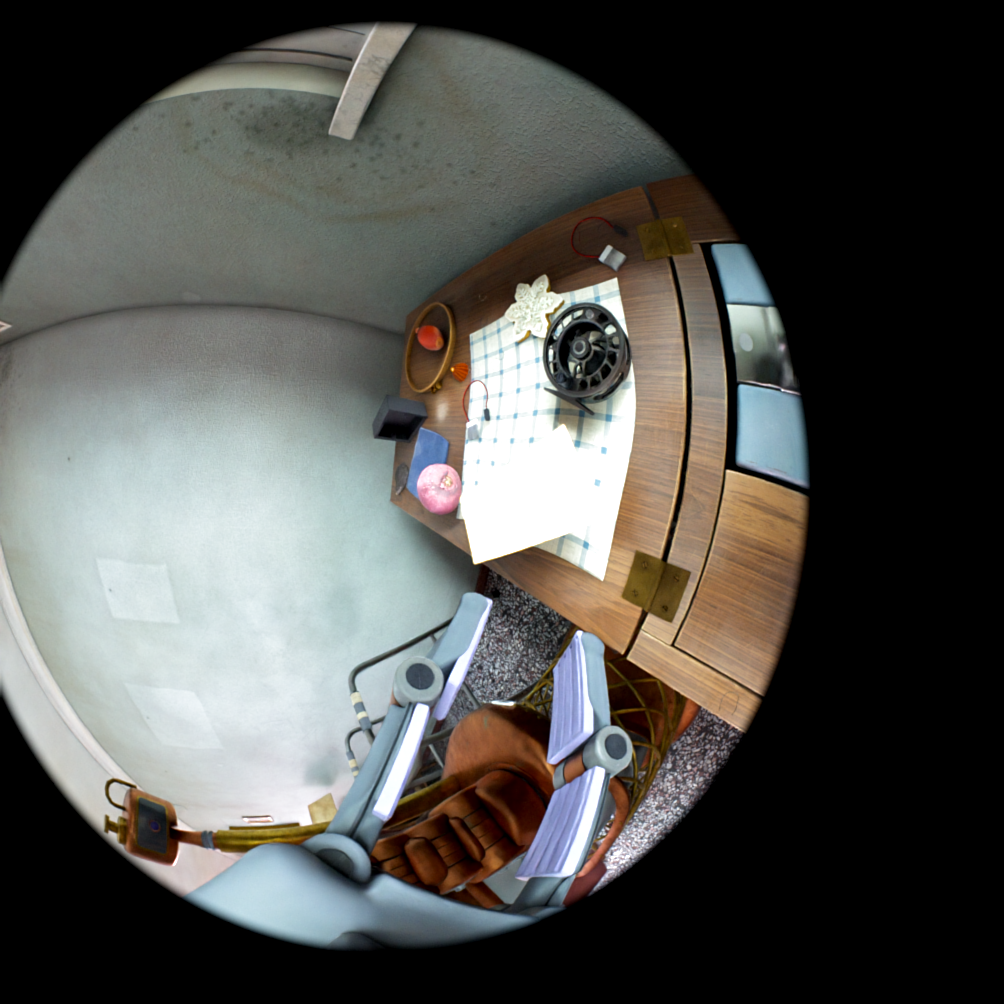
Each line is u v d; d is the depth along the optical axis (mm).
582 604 199
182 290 458
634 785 120
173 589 677
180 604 694
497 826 167
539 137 100
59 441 410
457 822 184
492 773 265
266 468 748
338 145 163
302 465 792
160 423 585
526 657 966
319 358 744
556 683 74
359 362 797
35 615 354
